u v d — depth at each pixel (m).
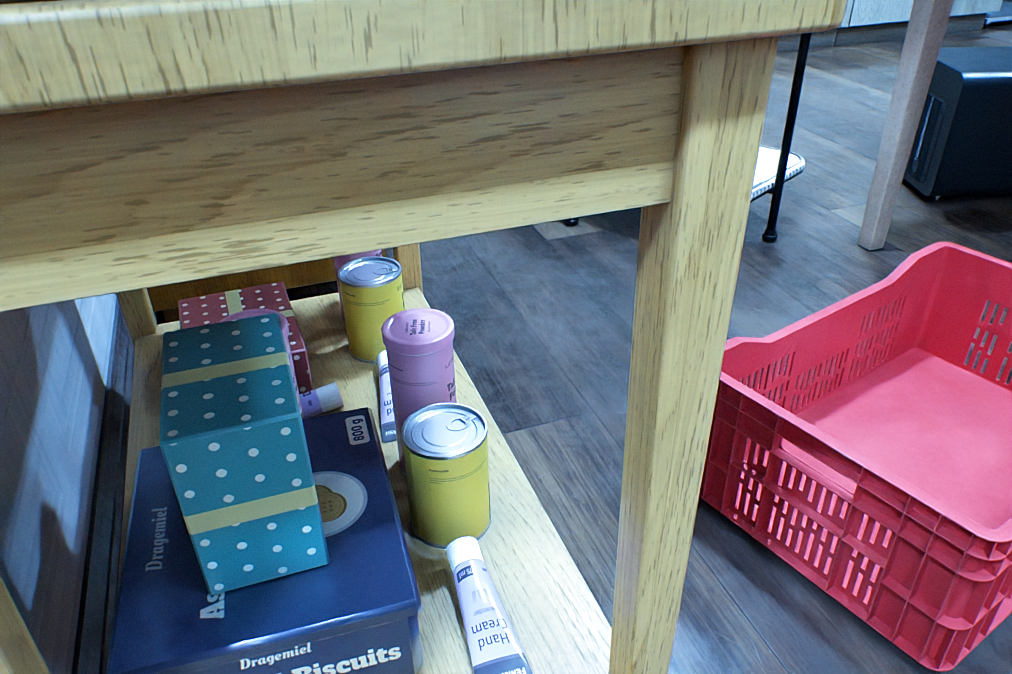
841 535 0.893
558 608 0.653
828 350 1.200
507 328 1.492
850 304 1.177
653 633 0.523
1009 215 1.899
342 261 0.991
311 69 0.248
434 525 0.697
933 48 1.513
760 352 1.083
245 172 0.287
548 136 0.321
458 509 0.686
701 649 0.895
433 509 0.686
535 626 0.639
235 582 0.554
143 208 0.281
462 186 0.319
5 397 0.679
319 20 0.242
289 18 0.239
